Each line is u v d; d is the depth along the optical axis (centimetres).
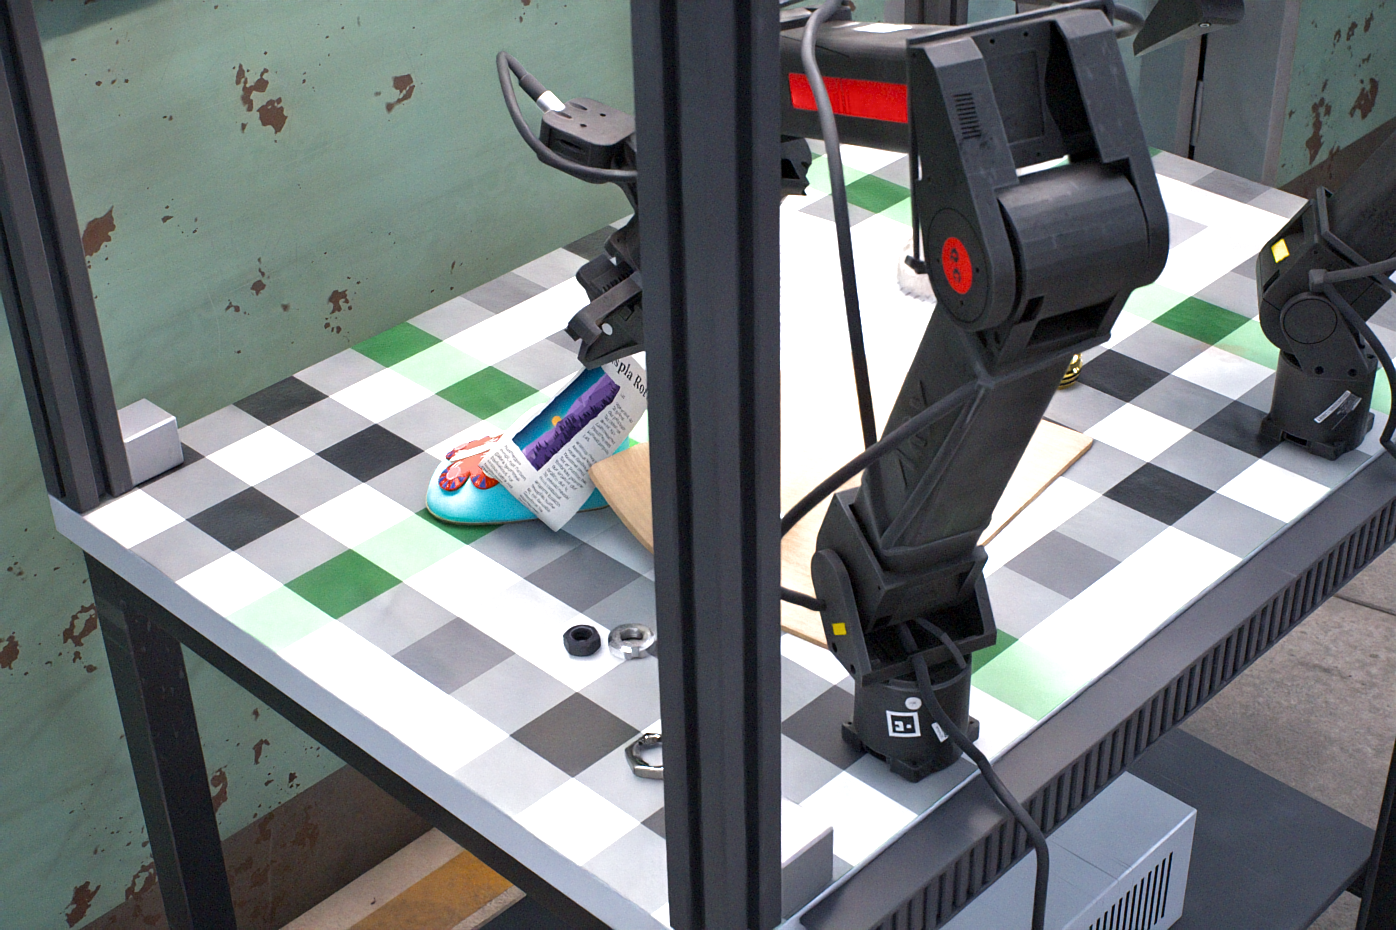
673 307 83.7
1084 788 116.9
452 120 188.2
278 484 136.9
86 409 132.8
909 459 100.0
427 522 133.0
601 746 115.1
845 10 105.5
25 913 187.4
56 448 132.6
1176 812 173.1
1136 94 313.0
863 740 113.3
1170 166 172.3
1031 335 90.1
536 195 199.4
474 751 115.0
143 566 130.8
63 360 129.0
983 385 89.0
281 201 177.7
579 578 127.8
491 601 126.1
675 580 91.0
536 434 128.8
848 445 138.5
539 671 120.6
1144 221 87.2
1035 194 86.3
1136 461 136.9
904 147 92.7
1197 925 179.3
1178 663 120.4
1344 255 129.3
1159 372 145.9
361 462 138.8
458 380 147.1
